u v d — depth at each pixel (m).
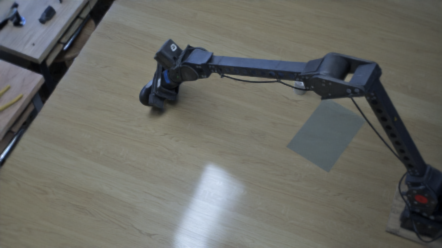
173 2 1.939
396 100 1.733
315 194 1.565
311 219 1.525
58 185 1.571
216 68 1.470
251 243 1.488
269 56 1.819
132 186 1.572
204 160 1.617
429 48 1.843
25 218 1.519
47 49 1.881
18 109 1.771
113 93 1.736
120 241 1.488
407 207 1.503
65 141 1.645
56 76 2.774
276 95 1.739
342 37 1.864
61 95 1.731
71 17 1.953
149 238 1.493
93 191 1.562
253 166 1.608
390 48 1.841
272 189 1.571
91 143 1.643
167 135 1.660
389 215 1.530
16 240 1.486
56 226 1.508
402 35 1.871
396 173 1.601
